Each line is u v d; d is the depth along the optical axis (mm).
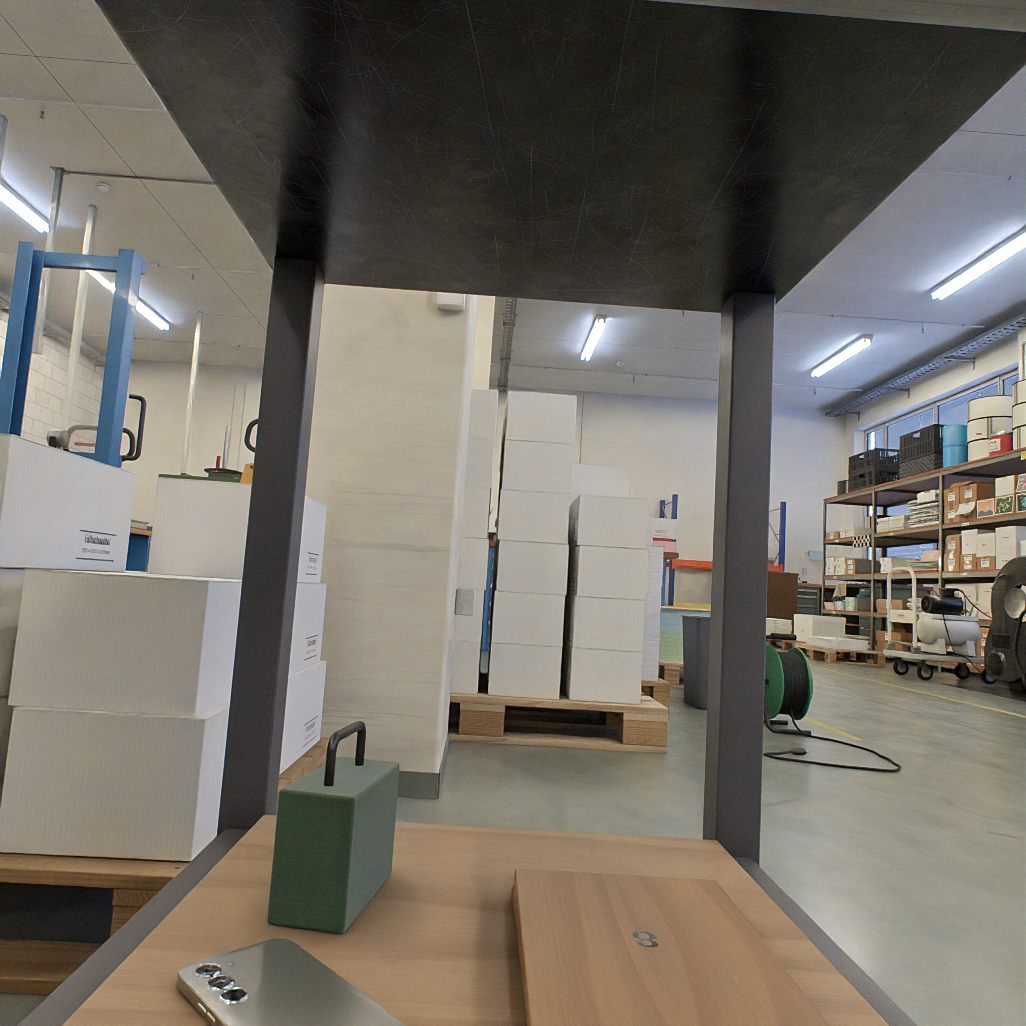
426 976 485
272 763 814
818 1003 483
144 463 12745
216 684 992
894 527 7739
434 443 1799
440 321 1830
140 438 3561
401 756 1724
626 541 2496
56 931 991
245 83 559
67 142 6340
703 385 12260
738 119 564
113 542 1224
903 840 1630
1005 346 9182
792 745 2668
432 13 479
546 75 530
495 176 664
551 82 537
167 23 503
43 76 5494
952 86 515
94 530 1164
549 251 803
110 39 5061
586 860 716
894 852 1544
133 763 912
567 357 11259
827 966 534
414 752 1726
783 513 12051
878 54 489
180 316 10539
